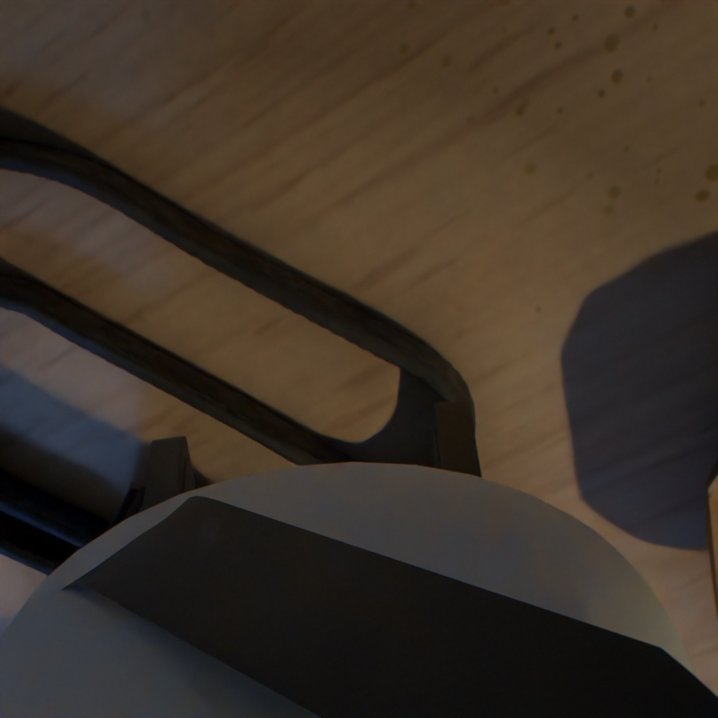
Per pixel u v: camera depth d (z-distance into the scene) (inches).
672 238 7.19
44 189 7.87
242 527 3.44
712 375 7.54
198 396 7.96
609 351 7.60
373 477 3.70
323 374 8.08
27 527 9.12
